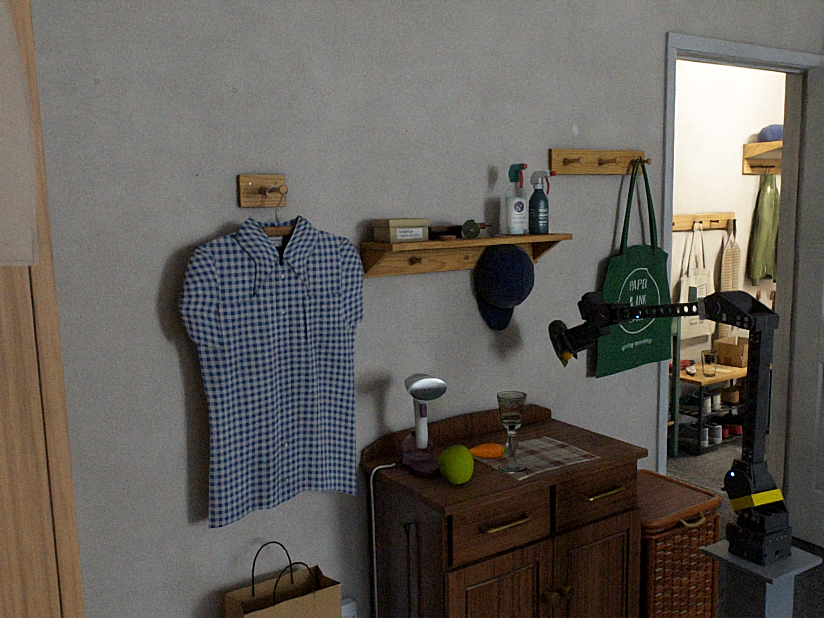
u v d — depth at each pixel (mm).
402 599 2069
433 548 1911
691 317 4757
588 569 2158
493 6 2257
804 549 3301
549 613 2079
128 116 1737
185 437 1889
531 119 2382
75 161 1687
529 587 2038
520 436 2360
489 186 2320
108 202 1733
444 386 2013
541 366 2517
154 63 1756
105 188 1727
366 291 2125
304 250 1888
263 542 2035
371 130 2080
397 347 2201
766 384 1650
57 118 1659
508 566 1977
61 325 1707
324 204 2027
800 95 3228
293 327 1909
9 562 621
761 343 1625
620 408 2750
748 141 4970
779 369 3439
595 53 2499
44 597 639
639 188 2682
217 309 1797
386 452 2201
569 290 2549
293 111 1952
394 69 2099
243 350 1851
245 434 1875
